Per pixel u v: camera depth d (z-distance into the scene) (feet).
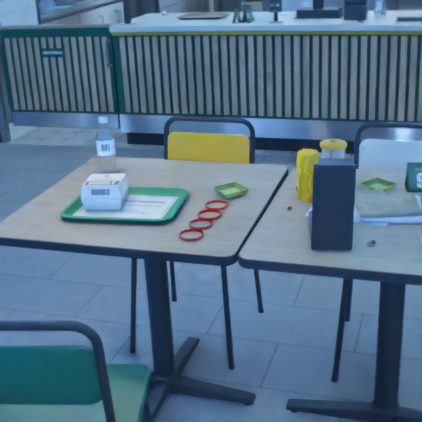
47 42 17.538
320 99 16.020
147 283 7.785
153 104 17.251
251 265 5.994
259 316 9.895
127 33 16.778
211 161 9.354
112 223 6.862
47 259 11.963
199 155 9.396
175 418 7.924
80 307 10.381
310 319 9.750
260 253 6.079
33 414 5.727
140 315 10.084
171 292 10.357
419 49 14.962
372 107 15.671
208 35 16.252
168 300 7.892
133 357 9.102
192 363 8.913
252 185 7.650
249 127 9.034
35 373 4.774
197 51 16.413
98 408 5.755
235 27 15.843
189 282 10.942
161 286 7.757
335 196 5.871
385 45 15.090
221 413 7.967
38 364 4.737
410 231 6.340
